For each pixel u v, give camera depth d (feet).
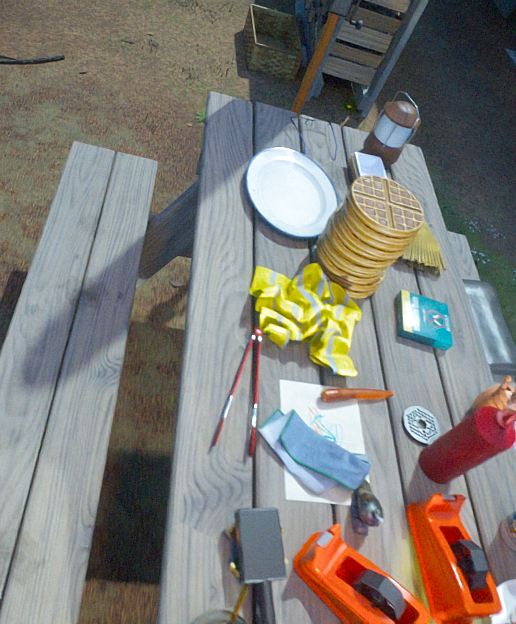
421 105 11.854
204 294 3.742
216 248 4.039
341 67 10.408
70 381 4.159
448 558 2.834
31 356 4.188
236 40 11.166
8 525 3.455
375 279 4.096
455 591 2.740
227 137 4.918
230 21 11.596
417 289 4.425
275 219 4.336
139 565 4.813
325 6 10.369
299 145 5.195
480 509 3.356
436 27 14.984
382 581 2.558
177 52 10.207
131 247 5.143
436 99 12.254
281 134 5.203
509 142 12.028
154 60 9.810
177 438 3.069
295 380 3.532
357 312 3.762
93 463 3.841
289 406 3.396
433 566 2.927
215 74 10.063
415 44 13.820
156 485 5.277
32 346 4.240
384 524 3.109
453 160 10.811
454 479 3.347
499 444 2.914
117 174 5.687
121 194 5.528
